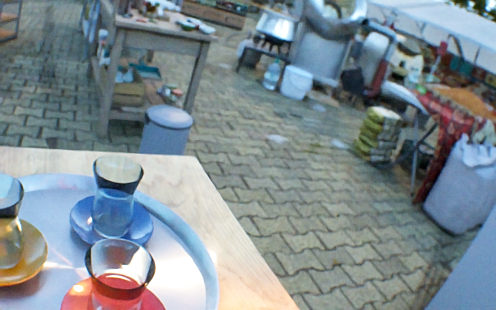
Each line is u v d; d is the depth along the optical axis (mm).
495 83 10589
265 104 3934
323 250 1907
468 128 2730
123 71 2506
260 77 5023
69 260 370
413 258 2065
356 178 2909
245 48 4747
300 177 2616
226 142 2760
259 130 3189
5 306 279
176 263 429
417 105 2769
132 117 2254
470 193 2355
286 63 5252
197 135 2710
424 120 5568
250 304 410
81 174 528
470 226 2637
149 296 353
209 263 427
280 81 5134
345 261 1864
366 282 1745
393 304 1632
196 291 398
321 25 4754
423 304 1679
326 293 1600
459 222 2427
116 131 2370
